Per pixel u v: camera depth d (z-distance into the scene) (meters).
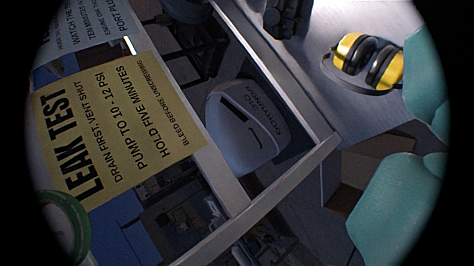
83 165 0.286
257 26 0.569
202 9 1.561
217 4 0.570
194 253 0.290
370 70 0.300
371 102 0.402
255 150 1.571
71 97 0.318
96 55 5.497
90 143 0.302
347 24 0.371
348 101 0.446
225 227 0.323
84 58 5.321
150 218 4.154
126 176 0.303
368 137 0.441
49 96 0.303
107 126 0.323
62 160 0.276
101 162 0.298
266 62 0.534
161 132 0.353
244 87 1.788
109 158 0.305
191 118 0.384
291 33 0.463
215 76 2.392
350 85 0.255
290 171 0.413
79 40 0.366
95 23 0.395
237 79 1.962
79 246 0.187
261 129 1.653
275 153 1.716
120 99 0.350
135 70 0.384
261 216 0.350
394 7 0.287
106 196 0.281
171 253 4.005
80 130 0.304
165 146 0.345
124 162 0.311
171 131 0.360
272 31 0.456
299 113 0.499
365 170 1.331
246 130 1.595
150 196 4.410
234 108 1.652
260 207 0.356
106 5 0.425
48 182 0.256
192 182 4.792
